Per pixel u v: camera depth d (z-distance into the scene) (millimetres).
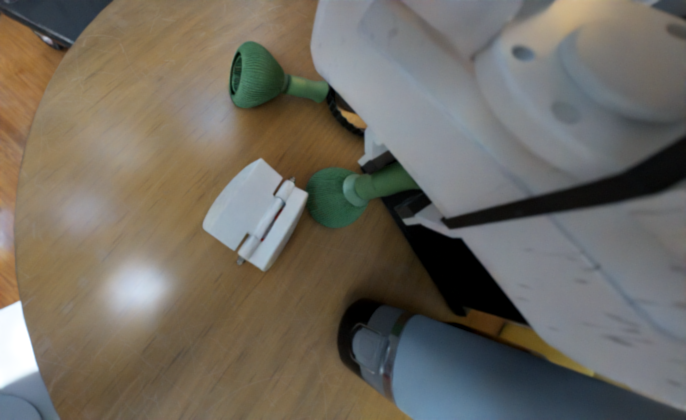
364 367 154
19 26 1030
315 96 245
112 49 237
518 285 73
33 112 938
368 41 83
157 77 238
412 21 63
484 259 82
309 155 245
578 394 83
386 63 81
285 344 194
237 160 229
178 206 208
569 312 60
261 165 169
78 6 787
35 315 166
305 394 185
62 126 207
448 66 63
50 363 159
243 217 159
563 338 65
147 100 229
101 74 228
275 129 246
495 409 96
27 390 277
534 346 200
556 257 58
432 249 213
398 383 135
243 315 194
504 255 73
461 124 68
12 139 894
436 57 65
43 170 194
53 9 766
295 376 188
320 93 242
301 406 182
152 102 229
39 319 165
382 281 224
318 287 212
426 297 229
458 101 65
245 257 151
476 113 62
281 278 208
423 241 219
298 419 179
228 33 271
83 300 175
